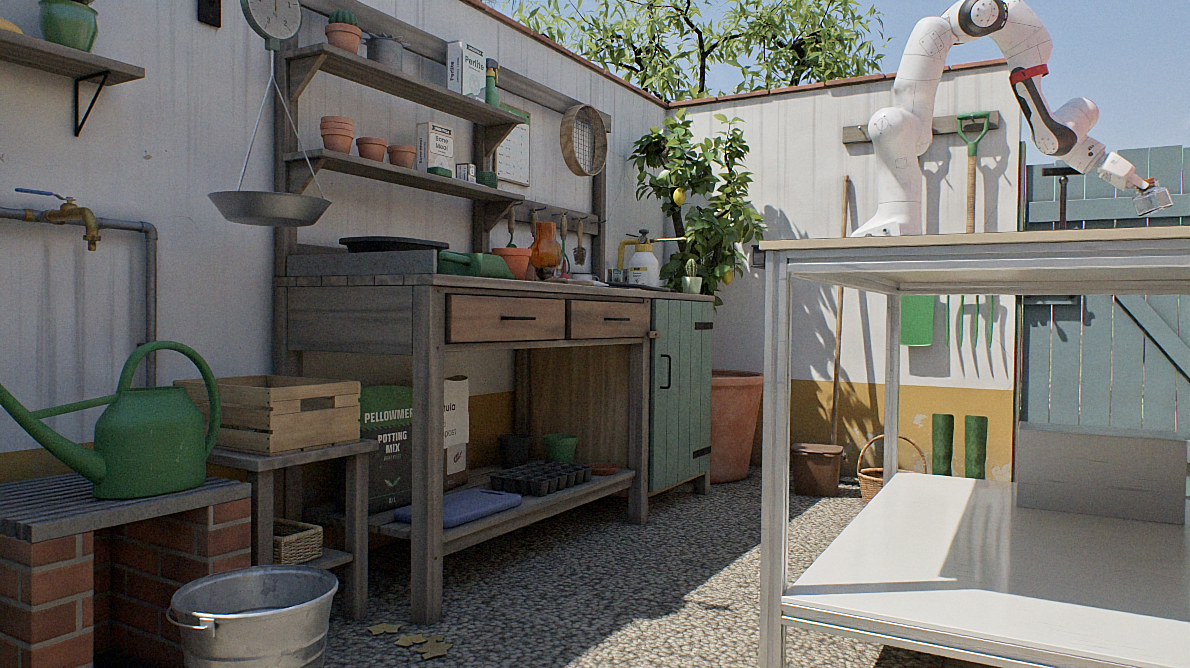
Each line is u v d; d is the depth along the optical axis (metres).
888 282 2.567
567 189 3.568
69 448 1.482
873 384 3.873
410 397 2.369
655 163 3.964
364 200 2.547
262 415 1.781
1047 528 2.067
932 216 3.732
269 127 2.241
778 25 6.075
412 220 2.734
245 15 1.891
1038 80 2.084
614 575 2.376
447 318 2.006
